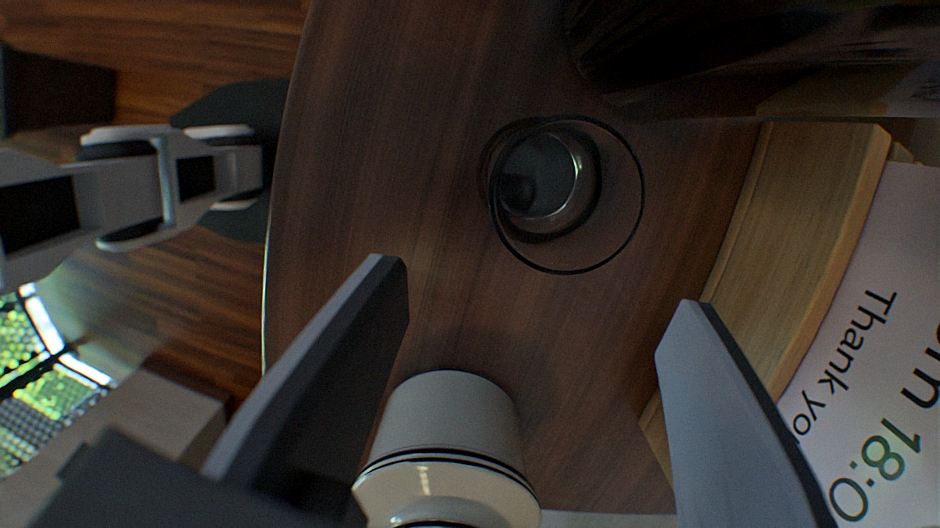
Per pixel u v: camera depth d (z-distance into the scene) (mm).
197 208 564
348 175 194
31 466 631
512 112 186
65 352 1217
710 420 59
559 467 277
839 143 128
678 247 214
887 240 111
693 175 199
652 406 248
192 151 527
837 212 128
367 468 167
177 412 1121
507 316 227
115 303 1176
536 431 261
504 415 216
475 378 233
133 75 877
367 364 64
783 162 166
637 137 191
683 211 206
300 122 183
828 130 135
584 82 181
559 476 281
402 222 205
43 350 1105
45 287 1136
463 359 237
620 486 291
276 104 817
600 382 247
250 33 879
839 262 129
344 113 183
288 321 225
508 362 238
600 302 225
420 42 171
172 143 479
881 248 114
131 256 1107
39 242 281
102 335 1231
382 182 197
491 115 186
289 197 197
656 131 190
